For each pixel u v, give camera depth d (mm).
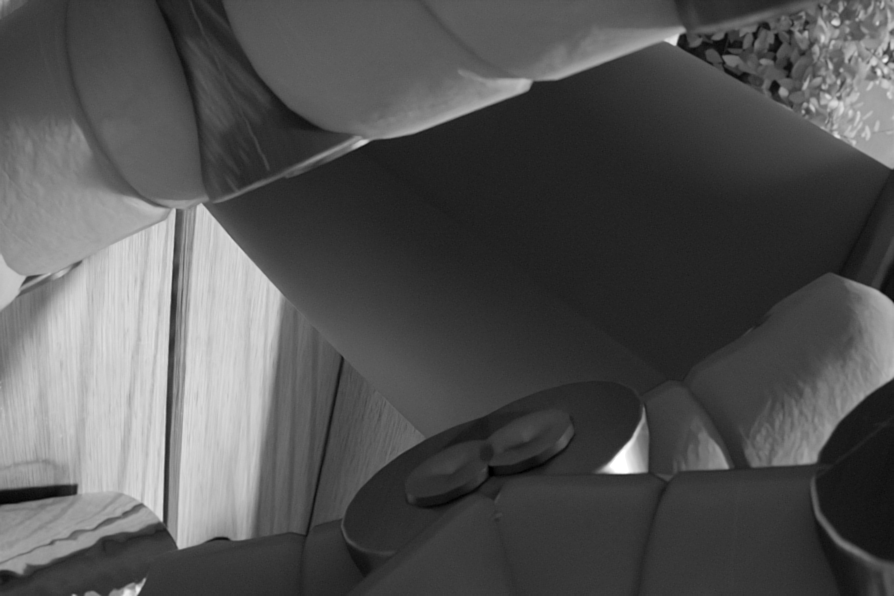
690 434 52
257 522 405
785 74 2318
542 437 55
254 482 384
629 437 51
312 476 428
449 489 54
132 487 311
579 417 57
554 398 62
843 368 52
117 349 271
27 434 255
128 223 56
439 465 59
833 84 2229
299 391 377
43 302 237
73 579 220
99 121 50
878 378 51
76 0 51
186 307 291
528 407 62
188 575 61
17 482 260
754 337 56
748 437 51
